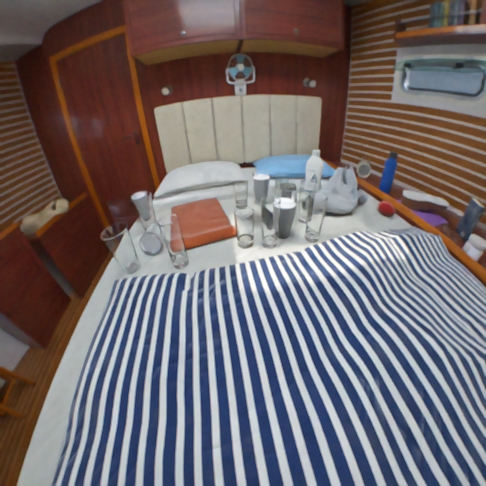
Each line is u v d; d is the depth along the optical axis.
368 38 0.821
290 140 1.361
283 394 0.246
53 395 0.236
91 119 1.070
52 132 1.031
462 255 0.444
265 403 0.240
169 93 1.083
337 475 0.136
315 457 0.161
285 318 0.352
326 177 1.172
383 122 1.017
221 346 0.320
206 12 0.666
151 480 0.147
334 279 0.408
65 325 1.017
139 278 0.489
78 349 0.330
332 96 1.206
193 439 0.202
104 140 1.184
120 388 0.247
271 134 1.328
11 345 0.722
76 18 0.631
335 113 1.287
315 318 0.346
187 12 0.652
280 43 0.839
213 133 1.275
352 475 0.131
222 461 0.172
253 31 0.753
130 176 1.392
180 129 1.221
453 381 0.170
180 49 0.817
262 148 1.380
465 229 0.519
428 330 0.249
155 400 0.241
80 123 1.062
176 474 0.160
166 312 0.380
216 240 0.638
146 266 0.565
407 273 0.403
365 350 0.275
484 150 0.495
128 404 0.230
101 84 0.948
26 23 0.451
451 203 0.742
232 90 1.145
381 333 0.285
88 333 0.367
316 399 0.228
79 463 0.141
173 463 0.172
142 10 0.599
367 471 0.130
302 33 0.766
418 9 0.466
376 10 0.667
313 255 0.500
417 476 0.106
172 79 1.043
